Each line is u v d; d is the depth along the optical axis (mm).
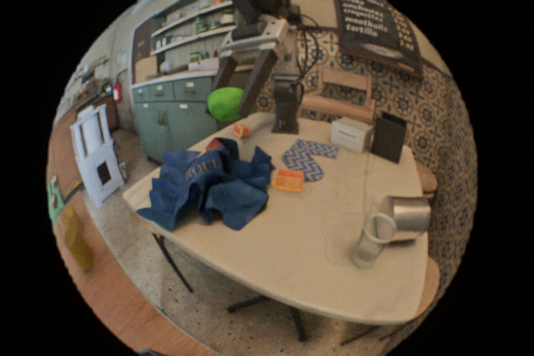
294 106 562
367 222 301
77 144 1015
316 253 262
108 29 1534
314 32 1009
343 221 308
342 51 908
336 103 820
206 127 1274
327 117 1301
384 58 836
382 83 966
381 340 495
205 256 261
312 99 857
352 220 308
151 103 1482
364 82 971
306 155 478
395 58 792
